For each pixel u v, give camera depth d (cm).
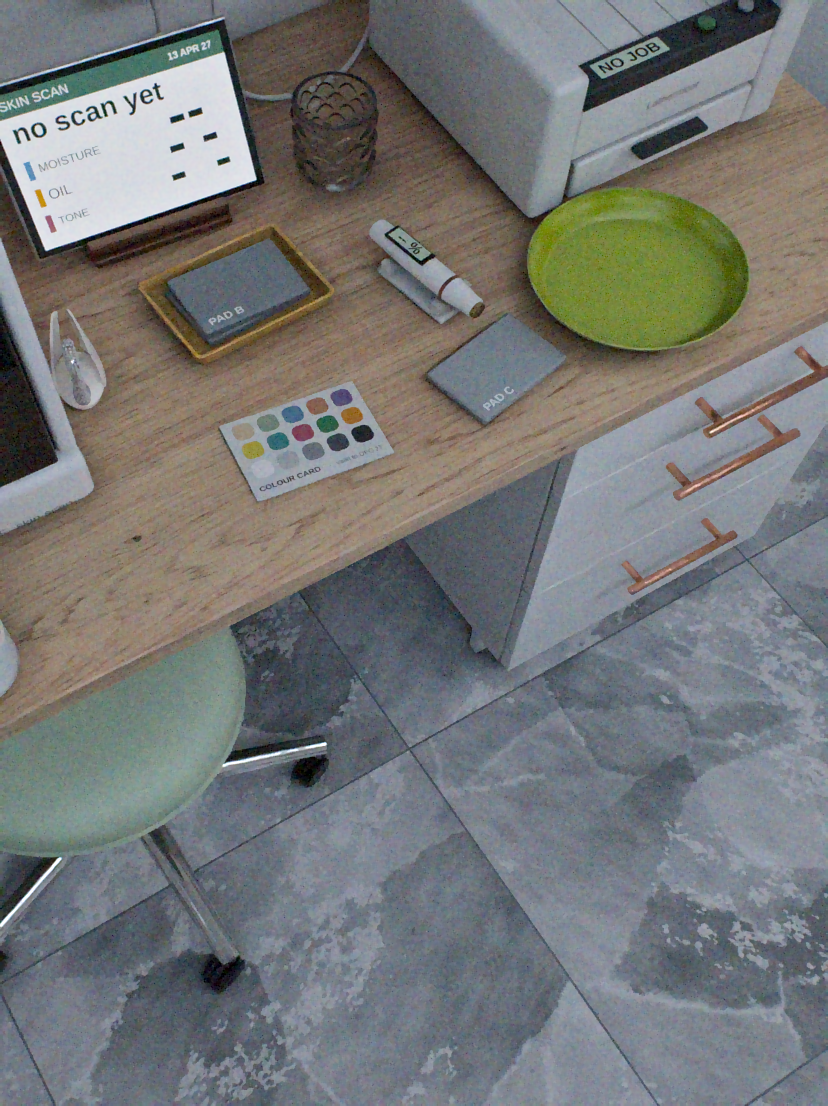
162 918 164.7
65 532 108.0
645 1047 159.2
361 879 167.8
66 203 118.1
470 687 181.4
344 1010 160.1
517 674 182.6
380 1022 159.5
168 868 155.6
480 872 168.8
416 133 131.9
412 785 174.2
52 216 118.3
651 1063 158.4
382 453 112.5
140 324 118.9
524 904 167.0
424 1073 156.9
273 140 130.8
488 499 149.1
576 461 125.1
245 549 107.7
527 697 180.9
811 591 190.7
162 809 122.0
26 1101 154.3
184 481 110.8
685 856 170.7
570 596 162.6
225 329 116.5
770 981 163.5
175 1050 157.3
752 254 125.3
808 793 175.6
